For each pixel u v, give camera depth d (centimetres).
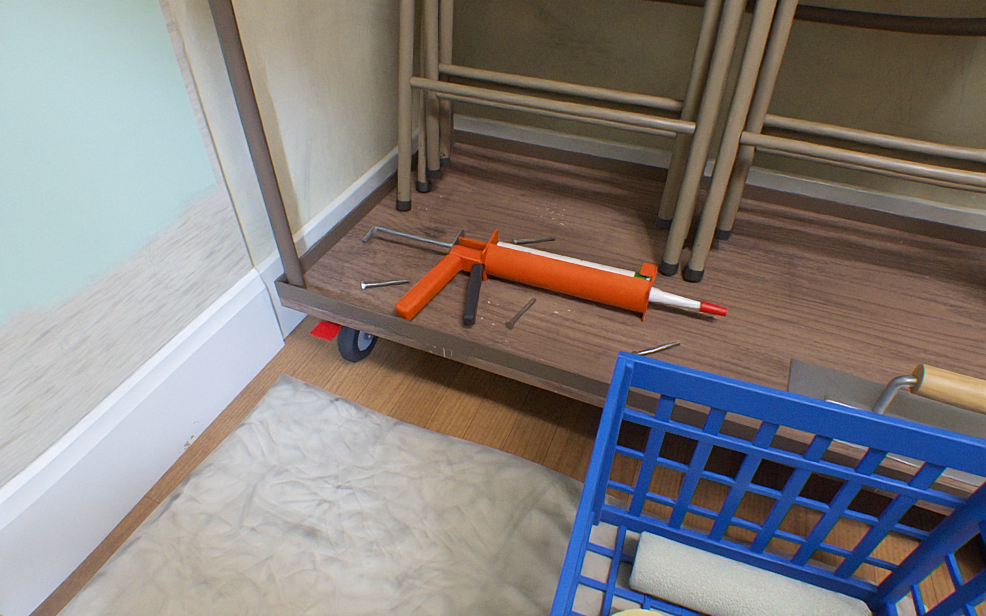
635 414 57.5
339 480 75.2
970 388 58.0
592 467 44.5
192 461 77.4
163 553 67.7
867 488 60.5
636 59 105.8
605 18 103.7
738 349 74.0
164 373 72.4
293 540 69.2
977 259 88.0
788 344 74.6
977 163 72.8
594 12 103.8
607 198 101.2
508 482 74.9
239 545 68.6
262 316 86.9
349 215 92.6
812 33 92.5
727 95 103.4
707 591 58.8
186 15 65.0
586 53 108.6
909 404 66.9
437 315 78.8
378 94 105.2
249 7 73.2
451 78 94.0
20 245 53.6
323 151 94.5
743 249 89.9
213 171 73.3
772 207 98.8
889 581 59.4
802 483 55.6
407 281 83.5
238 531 69.9
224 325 79.9
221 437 80.4
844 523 70.5
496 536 69.6
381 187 99.5
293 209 91.1
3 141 50.4
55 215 55.9
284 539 69.3
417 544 68.9
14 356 55.6
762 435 53.5
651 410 66.2
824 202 95.9
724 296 81.6
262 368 89.9
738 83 71.7
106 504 68.3
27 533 60.1
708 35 72.8
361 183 104.4
